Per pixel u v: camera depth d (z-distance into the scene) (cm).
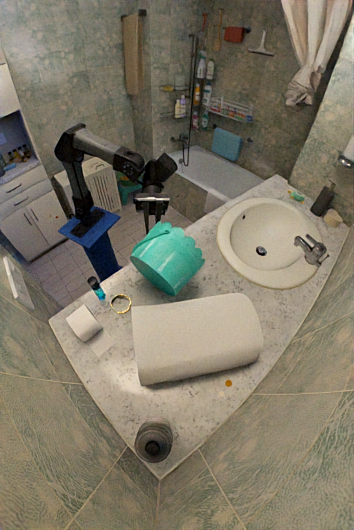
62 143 49.7
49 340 46.8
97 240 83.0
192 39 106.3
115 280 64.9
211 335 44.6
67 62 96.1
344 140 64.5
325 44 41.2
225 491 18.2
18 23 54.5
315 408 20.6
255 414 34.4
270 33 81.4
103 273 111.9
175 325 45.3
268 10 68.3
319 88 89.0
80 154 58.3
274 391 36.6
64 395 33.0
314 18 35.5
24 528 6.4
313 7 32.2
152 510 21.2
